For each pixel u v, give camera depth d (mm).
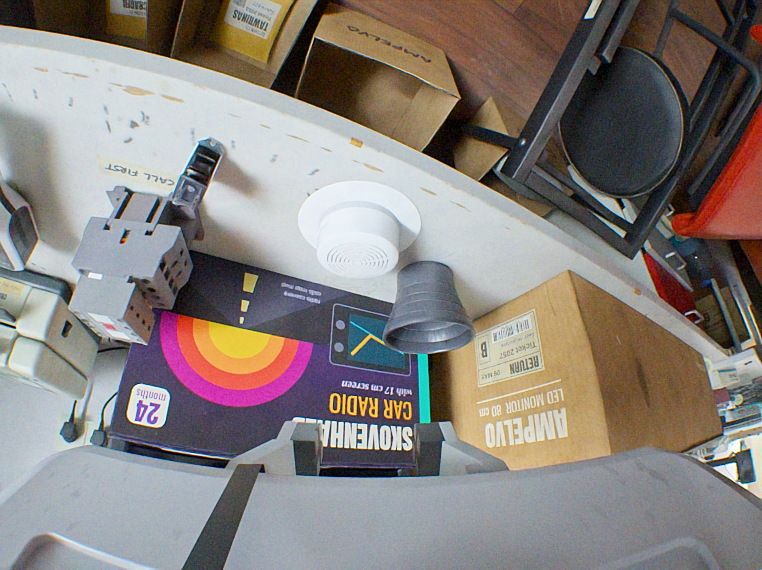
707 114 540
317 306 374
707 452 1717
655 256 744
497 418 381
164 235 234
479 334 448
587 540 52
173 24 593
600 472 73
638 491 62
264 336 330
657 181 620
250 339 322
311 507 68
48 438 515
